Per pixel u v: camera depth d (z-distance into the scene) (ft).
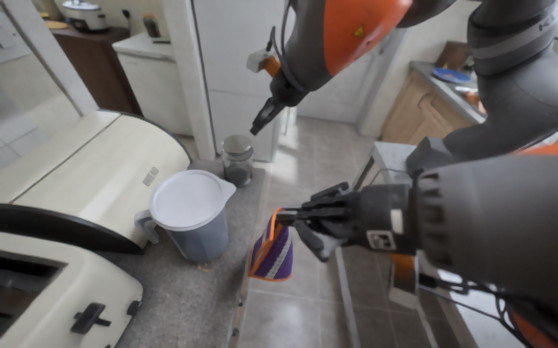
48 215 1.252
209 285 1.548
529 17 1.444
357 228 0.708
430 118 5.385
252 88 5.037
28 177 1.371
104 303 1.099
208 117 5.671
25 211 1.230
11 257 1.007
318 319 3.959
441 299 1.853
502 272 0.471
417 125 5.871
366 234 0.674
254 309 3.969
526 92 1.787
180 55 4.416
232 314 1.437
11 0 1.582
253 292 4.170
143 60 5.548
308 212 0.893
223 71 4.812
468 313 1.682
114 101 7.098
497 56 1.670
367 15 0.838
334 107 8.685
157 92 6.181
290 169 6.756
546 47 1.707
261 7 3.885
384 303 4.269
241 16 4.017
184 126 6.982
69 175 1.437
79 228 1.358
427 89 5.675
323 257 0.716
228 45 4.406
